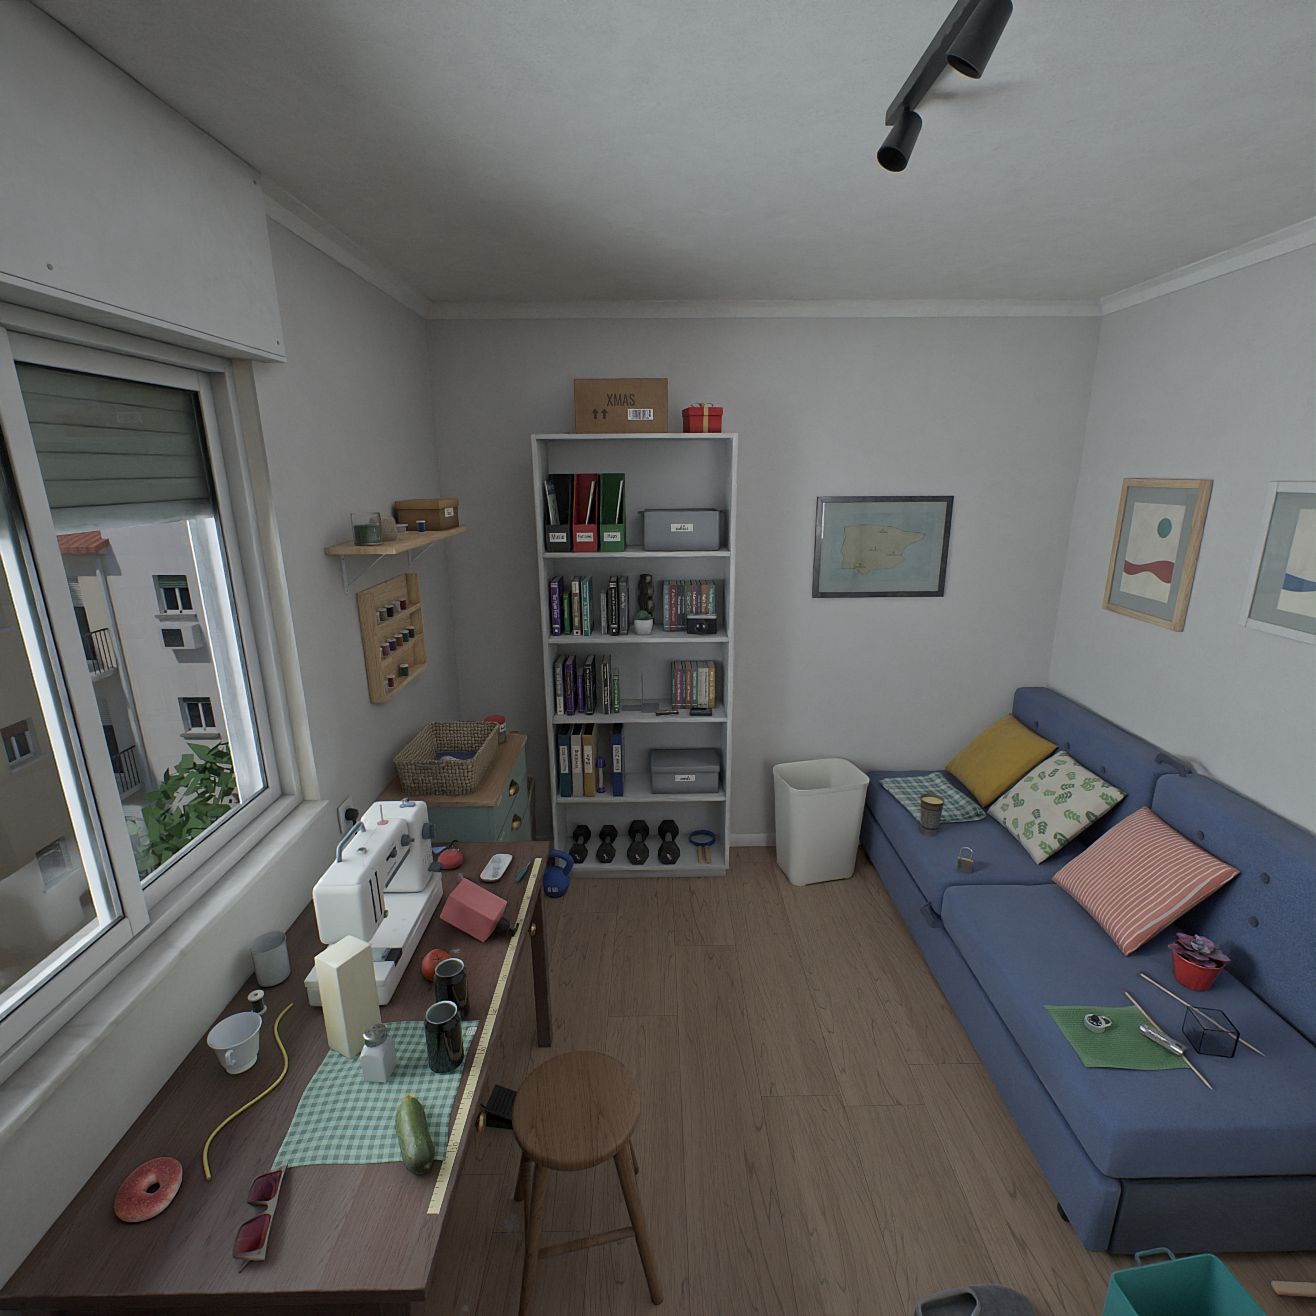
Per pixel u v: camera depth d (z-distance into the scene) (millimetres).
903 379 2885
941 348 2855
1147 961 2029
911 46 1097
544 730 3287
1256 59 1139
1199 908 2129
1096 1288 1592
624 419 2637
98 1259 998
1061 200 1739
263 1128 1195
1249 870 1948
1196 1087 1619
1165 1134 1526
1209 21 1041
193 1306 964
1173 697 2463
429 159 1485
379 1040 1269
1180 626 2405
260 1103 1243
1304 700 1964
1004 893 2352
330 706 1957
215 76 1167
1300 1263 1639
